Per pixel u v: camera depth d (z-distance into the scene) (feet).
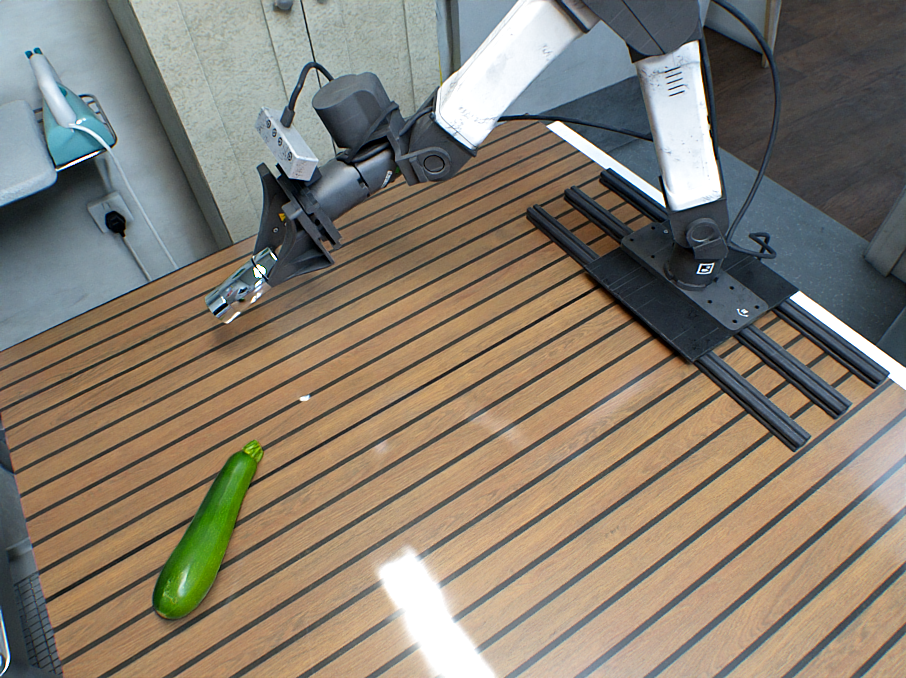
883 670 1.833
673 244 2.819
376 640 1.987
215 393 2.613
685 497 2.210
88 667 1.984
